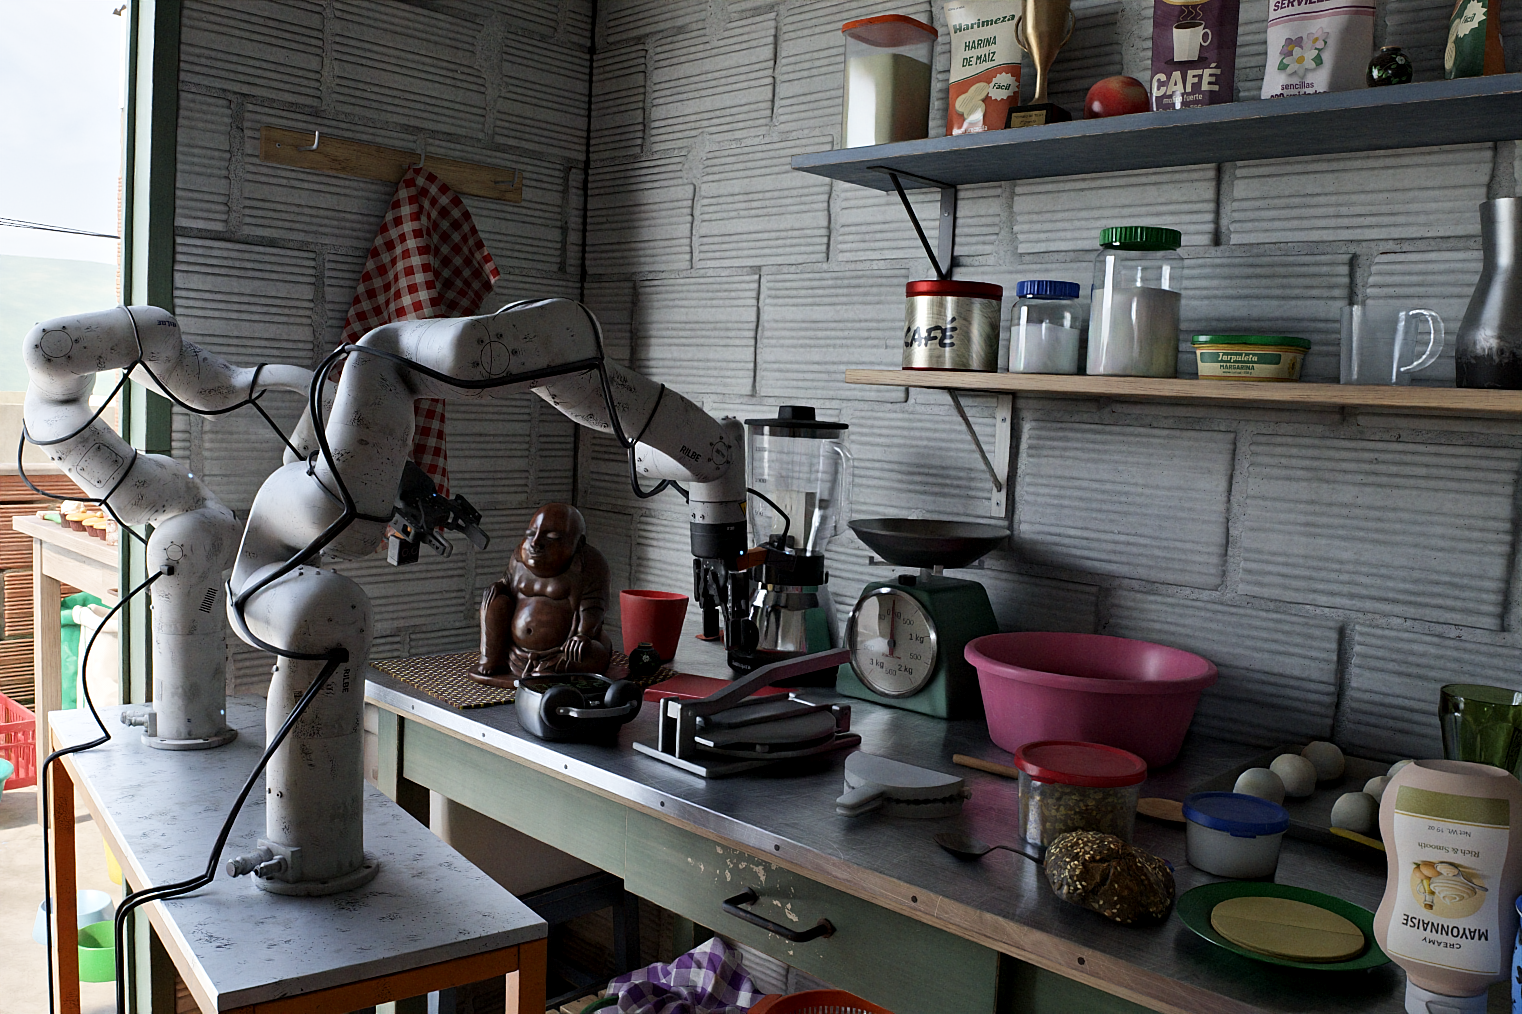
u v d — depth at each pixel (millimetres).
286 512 1255
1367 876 1122
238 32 1921
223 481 1976
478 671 1697
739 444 1614
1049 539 1763
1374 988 895
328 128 2045
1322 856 1171
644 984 1943
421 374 1286
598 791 1356
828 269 2031
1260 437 1549
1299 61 1346
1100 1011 999
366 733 2145
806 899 1190
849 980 1156
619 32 2360
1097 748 1237
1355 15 1327
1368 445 1460
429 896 1234
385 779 1745
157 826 1377
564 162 2407
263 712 1872
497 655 1699
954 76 1710
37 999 2416
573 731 1442
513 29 2292
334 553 1242
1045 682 1391
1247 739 1572
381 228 2093
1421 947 834
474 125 2245
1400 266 1427
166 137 1856
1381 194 1440
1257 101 1317
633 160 2352
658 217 2301
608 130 2389
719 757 1417
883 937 1127
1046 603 1769
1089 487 1717
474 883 1274
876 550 1687
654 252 2311
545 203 2377
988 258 1819
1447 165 1389
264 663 2054
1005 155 1602
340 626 1212
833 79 2004
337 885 1228
